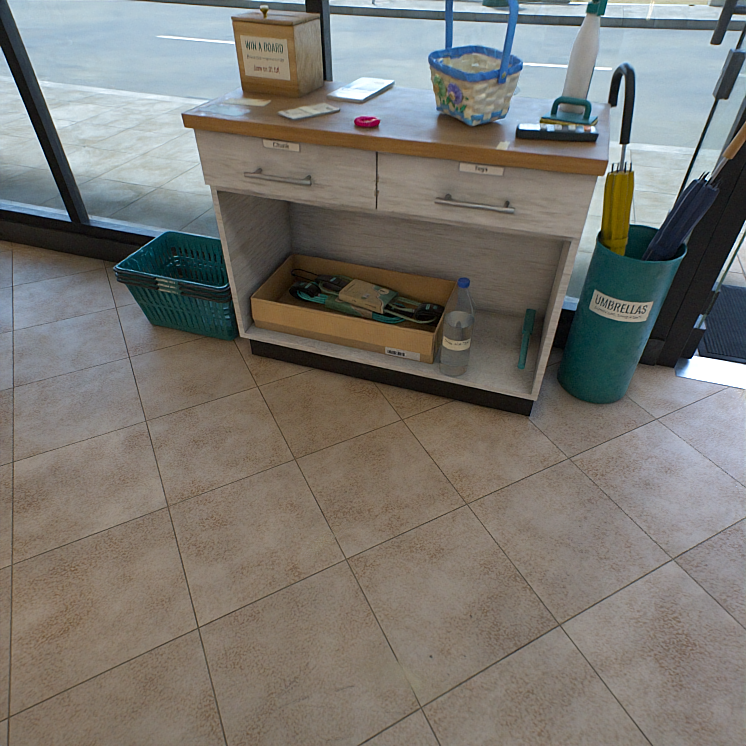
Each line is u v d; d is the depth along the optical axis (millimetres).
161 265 1943
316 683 1023
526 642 1082
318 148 1209
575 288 2119
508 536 1265
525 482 1386
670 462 1442
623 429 1533
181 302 1764
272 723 973
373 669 1041
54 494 1353
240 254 1563
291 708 991
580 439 1502
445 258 1714
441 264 1732
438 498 1346
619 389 1583
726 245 1471
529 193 1121
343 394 1639
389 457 1448
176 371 1719
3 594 1157
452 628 1101
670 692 1018
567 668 1046
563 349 1818
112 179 2960
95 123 3730
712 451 1473
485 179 1132
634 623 1114
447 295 1752
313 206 1753
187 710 989
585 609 1134
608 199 1368
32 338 1848
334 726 970
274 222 1718
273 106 1299
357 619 1114
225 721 976
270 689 1015
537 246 1594
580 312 1510
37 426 1532
